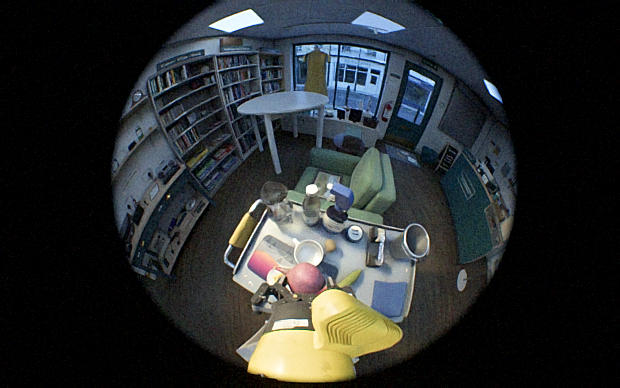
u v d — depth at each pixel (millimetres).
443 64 707
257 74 1559
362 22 654
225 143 1773
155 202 494
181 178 818
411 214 1409
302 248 413
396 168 2055
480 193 676
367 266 374
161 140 668
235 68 1137
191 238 1021
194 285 628
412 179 1879
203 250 969
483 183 628
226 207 1416
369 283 327
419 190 1705
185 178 871
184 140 887
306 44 1654
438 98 1387
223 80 1045
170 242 757
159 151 676
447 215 1322
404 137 2487
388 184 733
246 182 1725
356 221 499
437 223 1258
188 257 839
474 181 835
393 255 381
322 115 1667
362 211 826
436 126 1832
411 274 316
